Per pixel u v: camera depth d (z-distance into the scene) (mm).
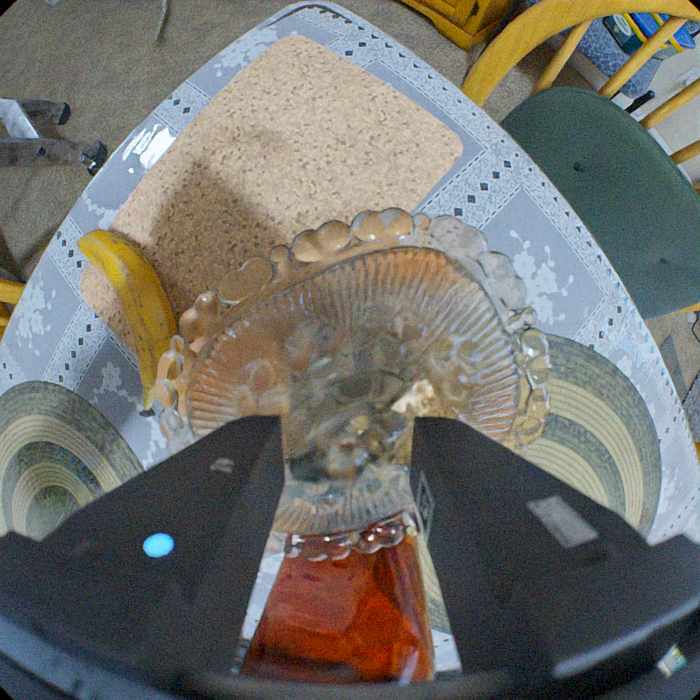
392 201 220
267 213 219
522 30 187
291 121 211
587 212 314
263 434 89
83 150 784
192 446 79
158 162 212
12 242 923
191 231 220
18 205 903
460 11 701
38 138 602
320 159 215
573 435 244
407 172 217
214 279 224
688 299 298
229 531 52
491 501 59
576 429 244
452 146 215
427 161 216
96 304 224
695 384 1035
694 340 1021
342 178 217
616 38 439
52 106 747
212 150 212
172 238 220
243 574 56
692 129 657
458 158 216
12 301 342
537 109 251
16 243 925
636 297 366
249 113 209
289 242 222
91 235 193
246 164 214
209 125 209
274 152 214
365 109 210
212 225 219
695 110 585
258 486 73
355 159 216
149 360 199
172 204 216
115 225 217
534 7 160
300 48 202
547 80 227
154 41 797
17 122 596
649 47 127
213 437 85
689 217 219
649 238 278
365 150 215
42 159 658
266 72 204
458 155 216
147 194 215
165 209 217
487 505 58
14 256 931
